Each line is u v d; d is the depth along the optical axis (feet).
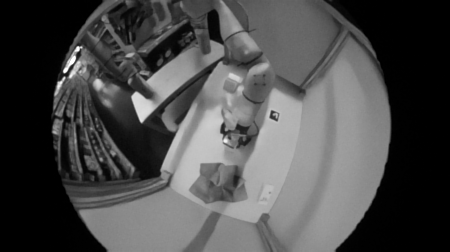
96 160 1.744
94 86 7.058
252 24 1.190
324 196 0.510
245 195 1.349
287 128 1.677
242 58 0.757
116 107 4.953
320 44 0.803
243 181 1.343
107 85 6.062
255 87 0.804
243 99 0.994
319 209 0.463
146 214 0.616
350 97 0.503
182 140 1.721
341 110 0.667
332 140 0.745
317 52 0.972
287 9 0.634
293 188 1.106
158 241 0.363
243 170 1.535
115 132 4.405
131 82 1.450
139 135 4.249
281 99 1.844
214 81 2.025
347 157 0.434
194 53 2.407
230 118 1.104
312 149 1.094
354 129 0.418
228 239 0.725
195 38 3.634
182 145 1.697
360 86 0.306
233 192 1.413
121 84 5.596
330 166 0.639
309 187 0.813
